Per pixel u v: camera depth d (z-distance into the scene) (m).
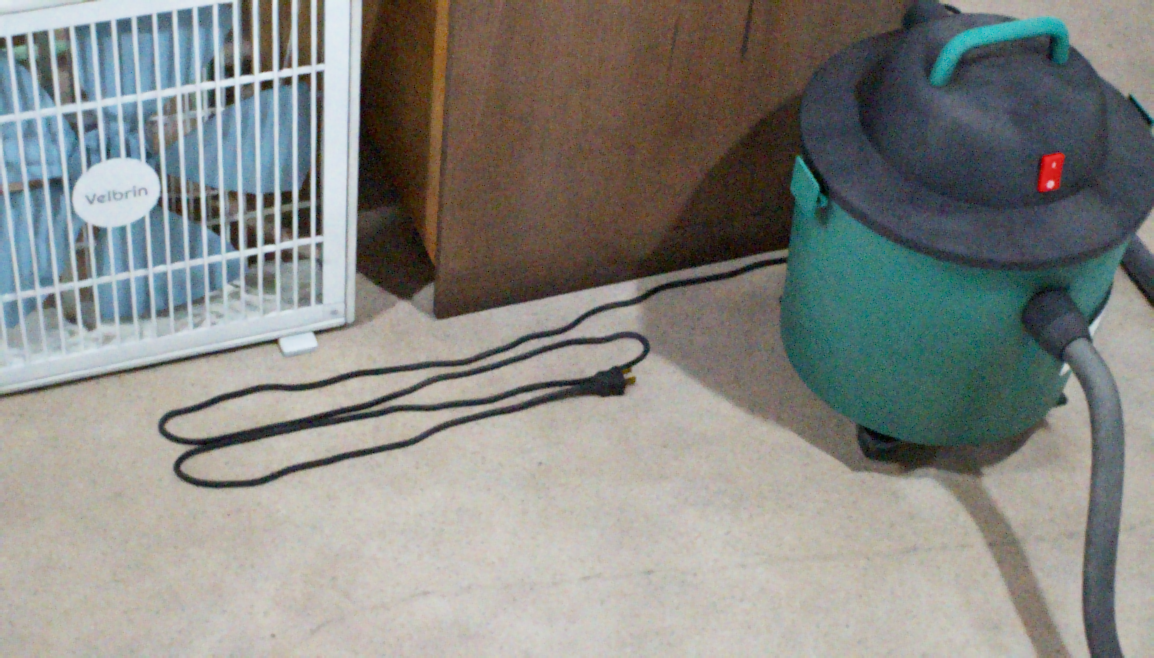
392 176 2.652
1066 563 2.400
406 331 2.570
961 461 2.495
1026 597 2.361
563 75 2.391
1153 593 2.379
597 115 2.451
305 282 2.580
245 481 2.378
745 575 2.351
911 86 2.228
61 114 2.263
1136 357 2.639
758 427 2.507
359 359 2.532
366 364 2.527
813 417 2.525
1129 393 2.594
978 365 2.309
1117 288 2.723
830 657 2.283
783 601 2.330
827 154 2.267
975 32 2.201
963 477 2.477
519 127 2.420
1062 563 2.399
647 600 2.316
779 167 2.617
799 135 2.302
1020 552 2.405
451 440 2.454
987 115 2.199
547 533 2.370
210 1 2.170
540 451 2.454
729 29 2.433
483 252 2.535
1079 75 2.258
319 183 2.742
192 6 2.167
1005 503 2.455
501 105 2.388
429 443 2.449
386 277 2.632
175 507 2.354
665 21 2.390
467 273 2.550
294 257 2.450
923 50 2.266
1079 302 2.289
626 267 2.641
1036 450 2.516
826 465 2.473
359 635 2.254
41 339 2.480
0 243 2.337
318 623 2.260
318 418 2.455
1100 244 2.208
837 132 2.286
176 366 2.501
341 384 2.501
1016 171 2.194
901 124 2.225
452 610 2.286
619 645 2.272
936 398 2.350
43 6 2.103
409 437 2.452
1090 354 2.195
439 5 2.326
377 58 2.609
